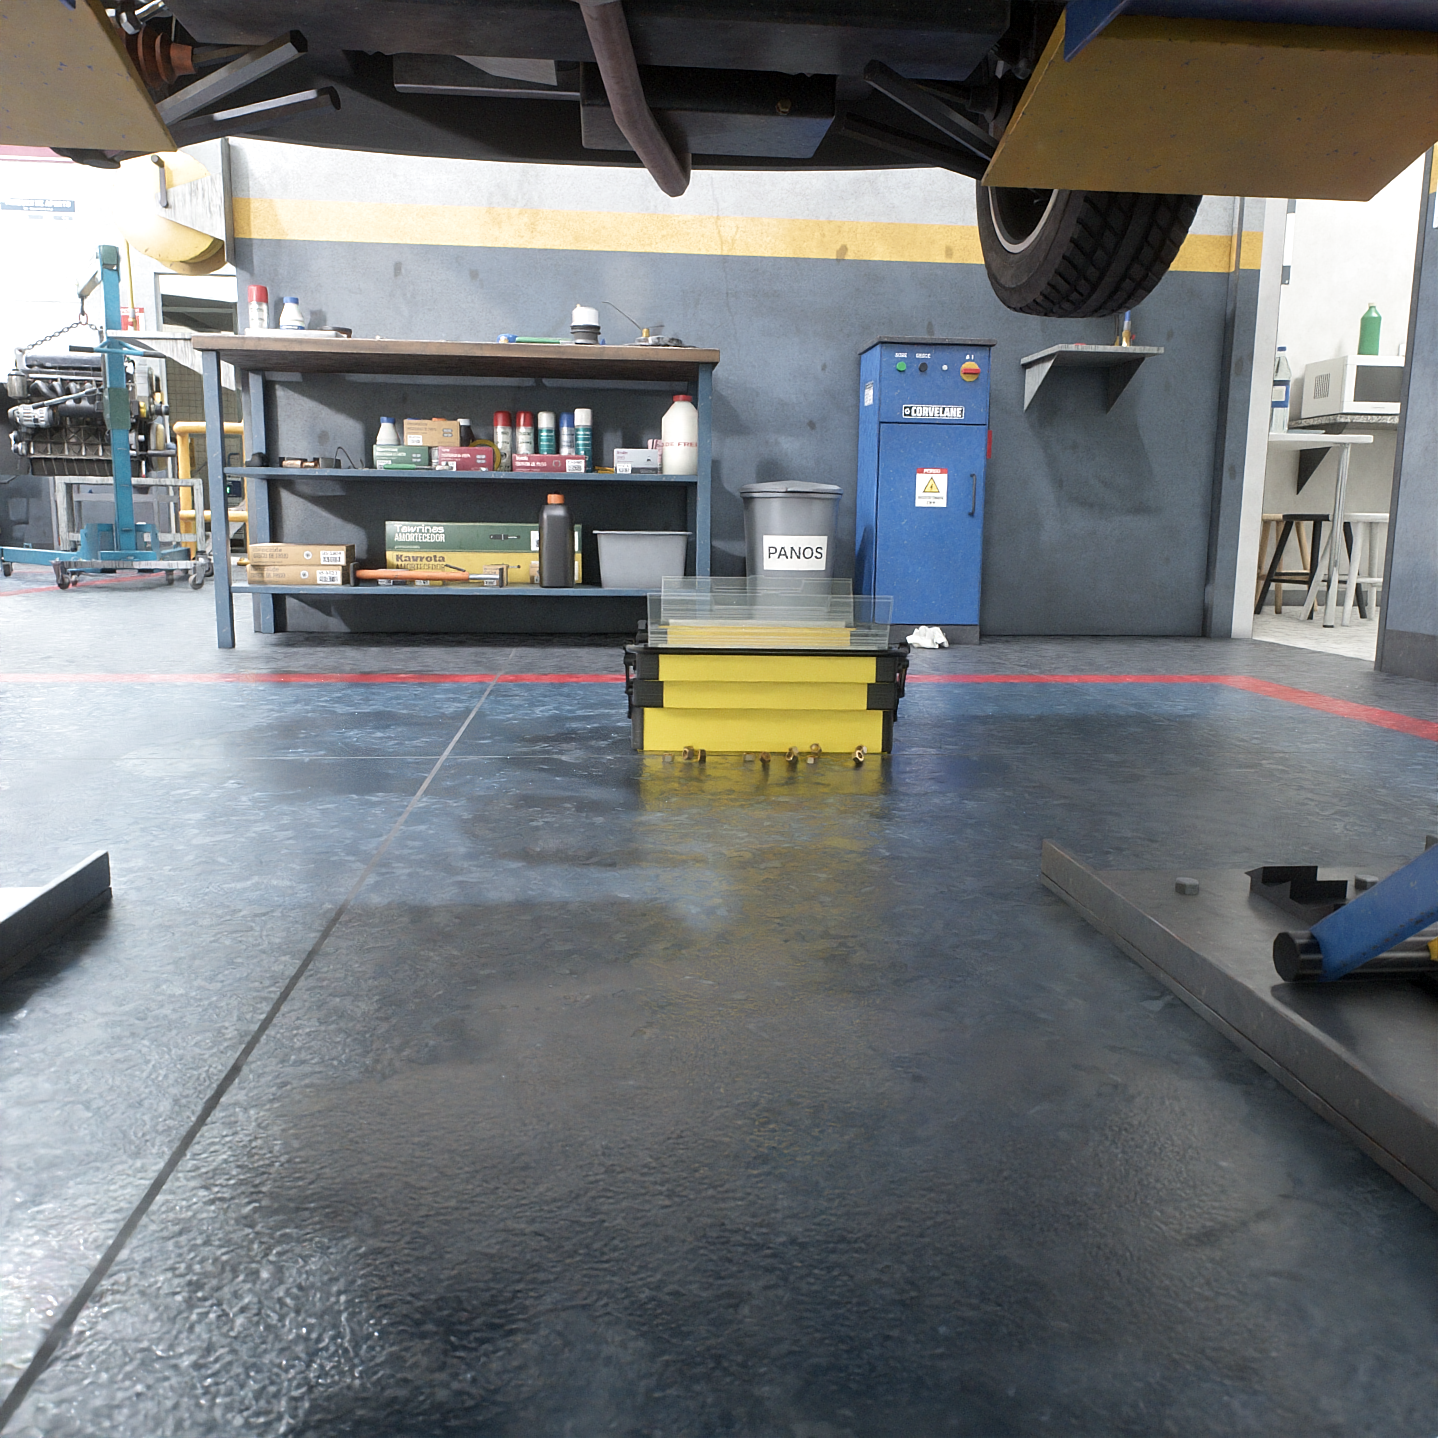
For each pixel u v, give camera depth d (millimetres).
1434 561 3240
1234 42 1264
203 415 14370
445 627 4231
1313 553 5395
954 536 4020
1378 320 5890
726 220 4103
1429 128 1416
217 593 3629
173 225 3943
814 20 1480
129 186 3911
